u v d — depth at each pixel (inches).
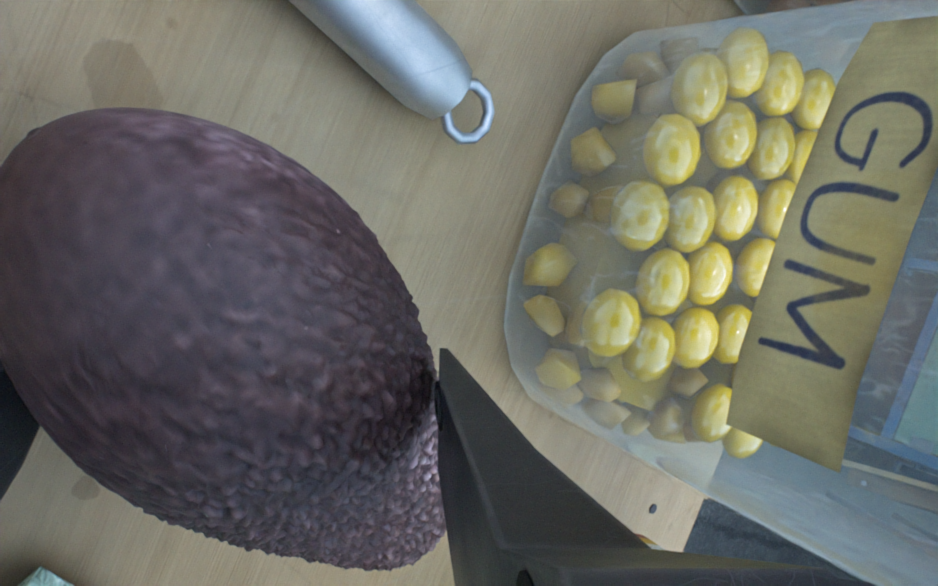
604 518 3.09
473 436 3.75
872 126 4.71
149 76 5.27
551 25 7.21
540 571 2.26
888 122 4.63
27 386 3.77
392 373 4.43
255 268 3.73
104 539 5.81
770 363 4.83
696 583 2.05
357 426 4.20
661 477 9.89
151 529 6.01
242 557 6.54
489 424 3.89
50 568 5.62
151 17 5.19
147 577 6.08
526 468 3.46
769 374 4.84
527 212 7.56
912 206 4.34
